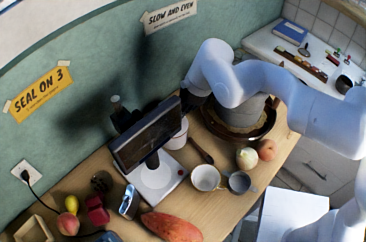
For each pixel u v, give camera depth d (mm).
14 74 361
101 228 594
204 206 655
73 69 500
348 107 260
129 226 607
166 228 537
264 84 447
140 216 629
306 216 738
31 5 302
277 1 1190
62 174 682
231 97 393
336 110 267
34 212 591
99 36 503
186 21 722
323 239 434
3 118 386
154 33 649
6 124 401
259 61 440
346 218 350
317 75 974
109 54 568
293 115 317
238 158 694
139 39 619
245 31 1113
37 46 375
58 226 520
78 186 673
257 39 1145
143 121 432
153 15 593
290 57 1042
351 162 993
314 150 1201
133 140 419
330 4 1005
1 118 380
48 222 578
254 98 673
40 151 547
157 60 744
